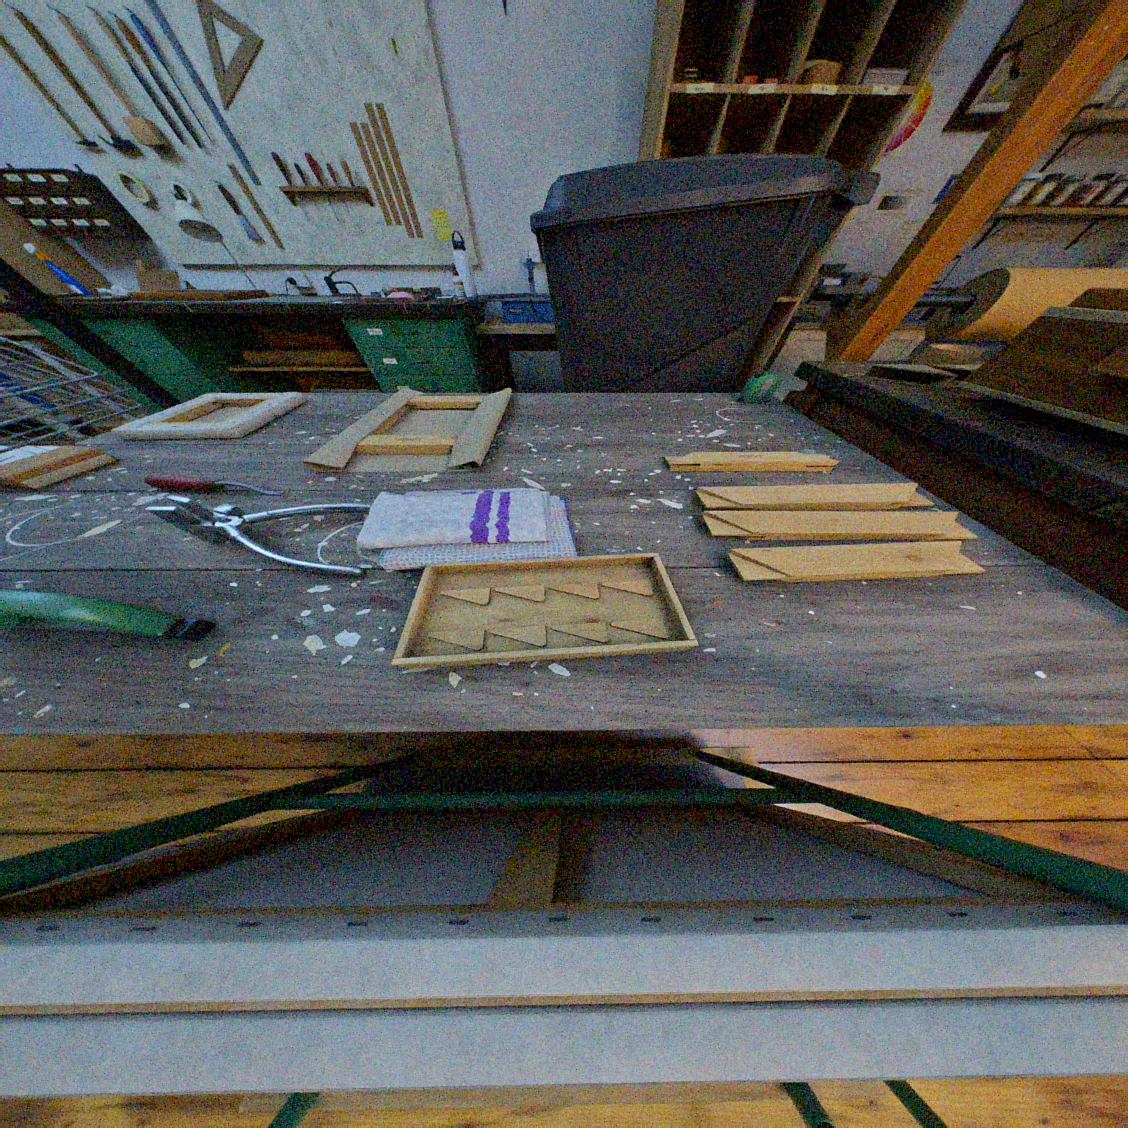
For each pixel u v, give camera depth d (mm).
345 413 588
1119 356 284
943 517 318
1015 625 240
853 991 133
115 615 193
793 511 324
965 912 158
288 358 1809
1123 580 283
